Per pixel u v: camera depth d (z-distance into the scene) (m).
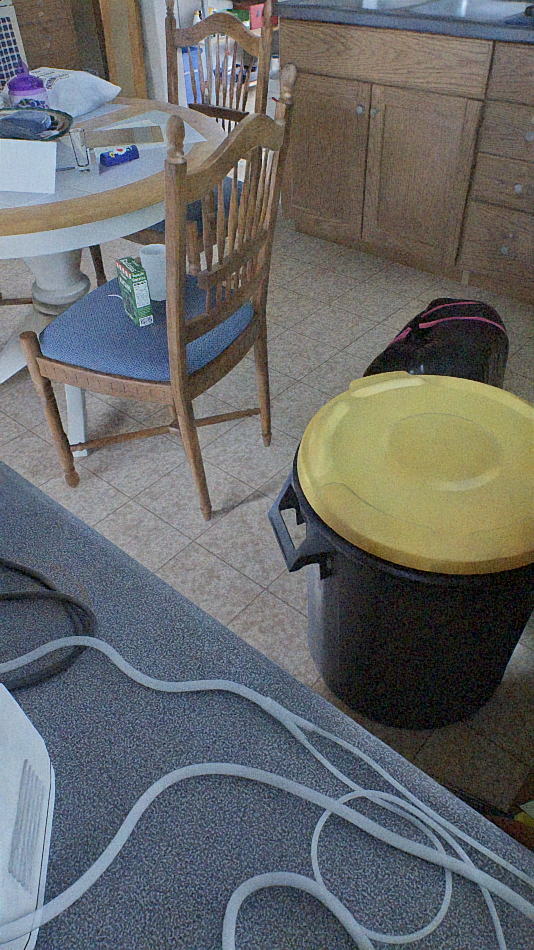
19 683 0.401
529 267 2.421
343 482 1.039
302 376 2.276
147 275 1.623
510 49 2.086
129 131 1.829
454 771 1.269
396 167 2.557
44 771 0.336
